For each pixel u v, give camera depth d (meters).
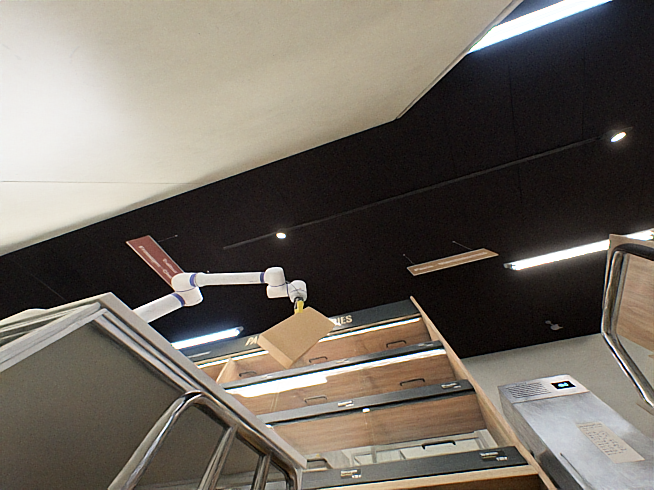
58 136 0.457
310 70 0.509
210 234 2.636
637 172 2.300
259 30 0.347
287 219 2.546
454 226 2.581
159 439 0.348
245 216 2.531
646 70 1.912
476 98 2.008
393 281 2.944
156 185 1.129
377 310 1.816
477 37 0.627
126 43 0.298
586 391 2.210
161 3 0.261
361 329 1.683
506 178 2.330
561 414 2.094
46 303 3.134
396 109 1.130
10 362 0.334
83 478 0.896
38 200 0.800
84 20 0.253
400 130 2.128
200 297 1.431
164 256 2.339
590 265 2.820
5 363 0.330
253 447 0.525
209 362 1.891
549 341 3.463
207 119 0.589
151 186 1.117
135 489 0.923
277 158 1.427
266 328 3.349
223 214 2.521
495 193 2.403
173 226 2.590
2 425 0.706
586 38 1.817
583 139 2.159
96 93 0.371
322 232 2.621
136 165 0.761
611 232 2.611
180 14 0.282
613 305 0.640
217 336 3.324
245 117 0.652
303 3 0.323
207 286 2.989
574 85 1.962
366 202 2.452
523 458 0.768
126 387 0.610
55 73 0.309
